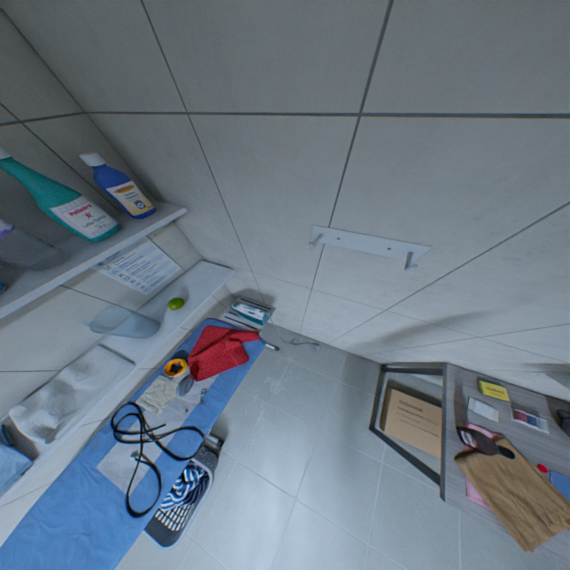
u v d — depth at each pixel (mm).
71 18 251
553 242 271
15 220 370
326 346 1683
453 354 788
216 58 231
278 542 993
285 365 1590
